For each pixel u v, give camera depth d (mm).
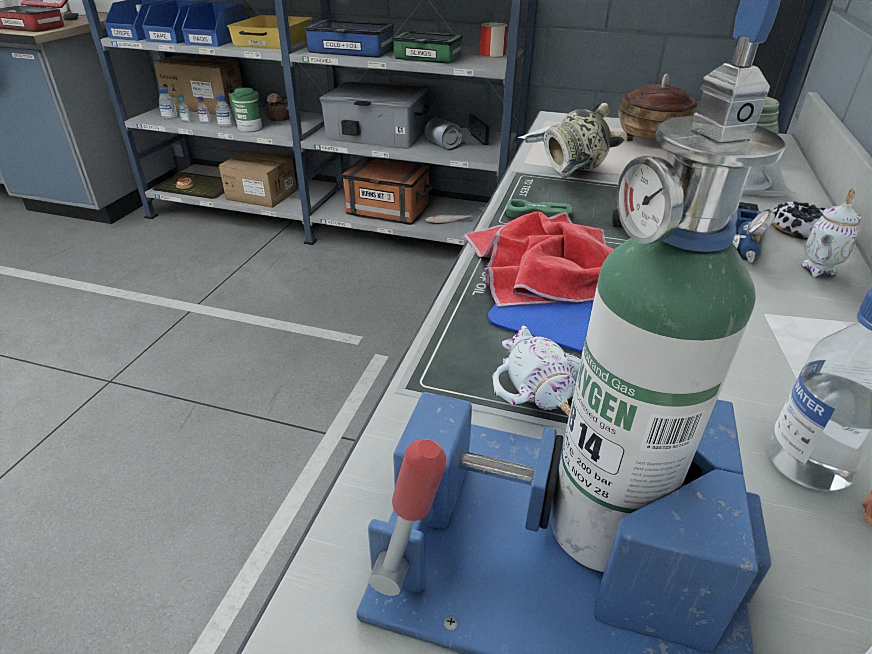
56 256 2630
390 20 2510
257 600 1352
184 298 2365
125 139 2725
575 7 2283
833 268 792
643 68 2332
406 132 2373
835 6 1262
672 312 292
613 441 352
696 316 290
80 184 2738
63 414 1830
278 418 1825
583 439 373
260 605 1342
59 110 2527
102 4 2772
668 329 296
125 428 1785
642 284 300
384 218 2625
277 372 2002
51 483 1615
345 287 2444
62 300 2345
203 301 2349
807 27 1970
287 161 2771
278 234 2823
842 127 1037
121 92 2797
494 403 589
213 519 1527
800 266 818
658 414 328
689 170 276
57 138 2625
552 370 558
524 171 1096
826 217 760
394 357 2074
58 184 2778
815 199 1005
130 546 1461
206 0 2694
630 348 314
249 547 1462
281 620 410
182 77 2713
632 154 1173
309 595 425
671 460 351
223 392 1918
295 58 2276
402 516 332
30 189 2851
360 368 2023
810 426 478
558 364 563
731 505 366
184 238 2781
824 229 758
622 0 2226
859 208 888
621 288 308
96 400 1882
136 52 2841
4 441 1737
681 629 379
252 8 2656
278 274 2523
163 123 2651
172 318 2252
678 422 331
